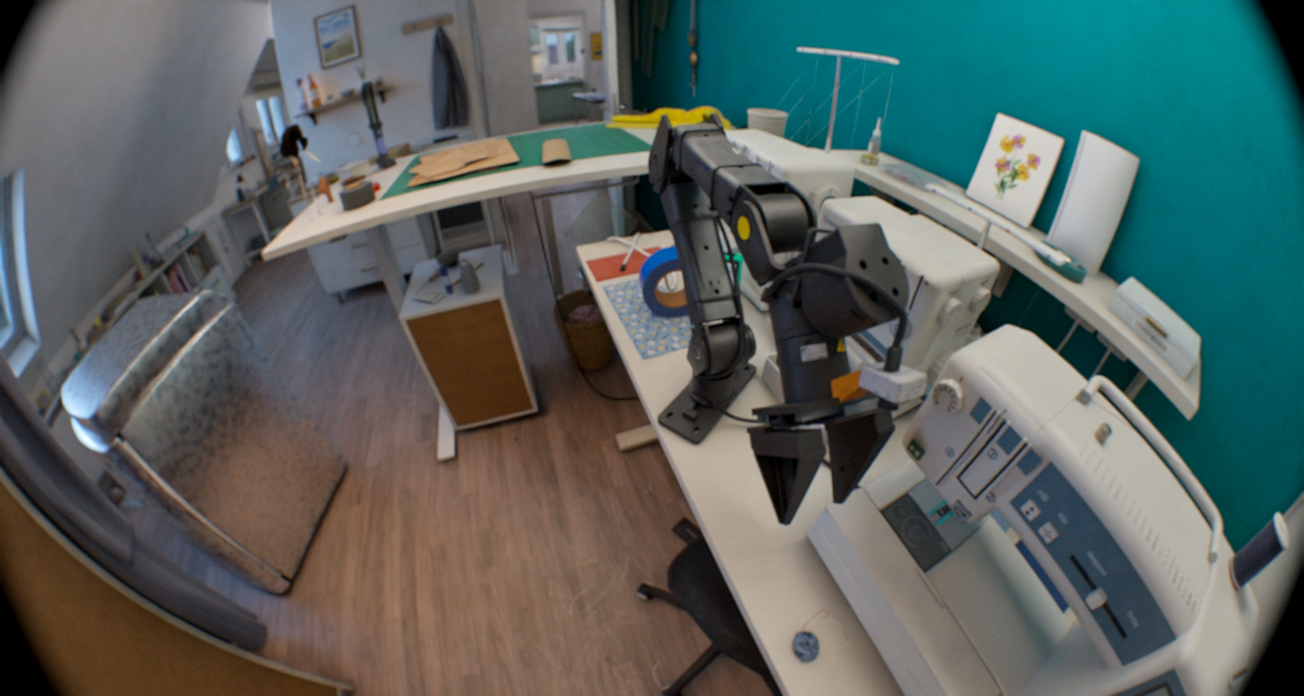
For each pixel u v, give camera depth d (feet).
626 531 4.060
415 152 7.762
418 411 5.392
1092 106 1.153
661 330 2.458
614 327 2.496
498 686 2.668
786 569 1.304
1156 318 0.839
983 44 1.694
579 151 3.734
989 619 0.783
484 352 4.356
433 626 3.061
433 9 6.013
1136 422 0.526
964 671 0.679
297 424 3.590
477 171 3.322
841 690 0.911
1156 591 0.244
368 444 4.853
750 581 1.281
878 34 2.498
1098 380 0.636
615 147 3.813
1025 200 1.745
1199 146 0.541
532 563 3.735
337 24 5.292
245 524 2.559
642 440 4.907
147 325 1.931
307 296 8.240
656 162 1.722
